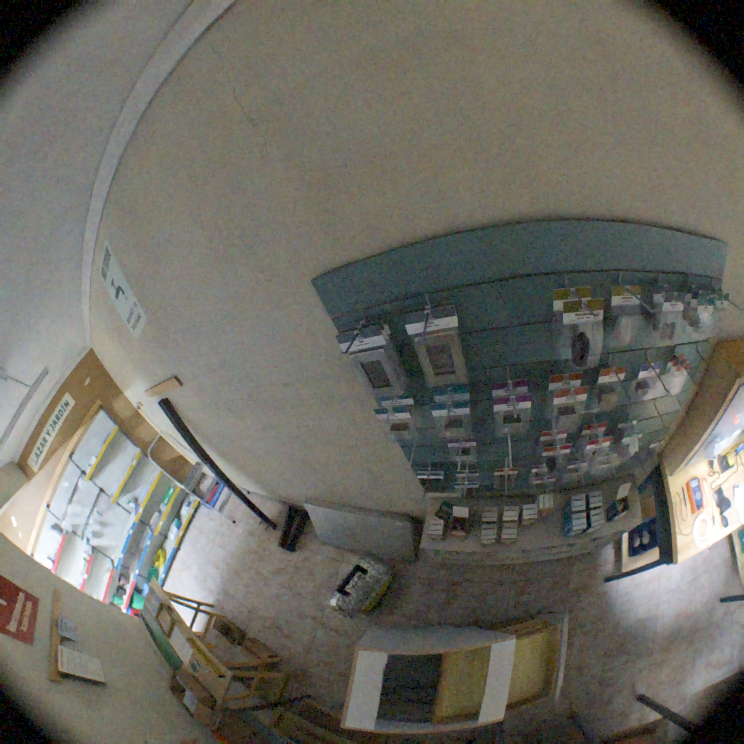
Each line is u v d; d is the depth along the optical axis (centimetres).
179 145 26.2
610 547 74.6
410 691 47.6
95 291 80.8
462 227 34.9
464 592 111.5
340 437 93.7
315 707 48.4
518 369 48.7
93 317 107.8
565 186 21.5
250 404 97.8
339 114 23.7
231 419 116.8
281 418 97.3
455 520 94.1
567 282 32.1
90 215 34.1
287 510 220.7
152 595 87.4
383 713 25.6
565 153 16.7
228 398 101.2
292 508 206.9
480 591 107.2
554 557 93.0
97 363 179.2
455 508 88.0
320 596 141.5
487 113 17.6
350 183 34.1
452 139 23.7
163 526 225.1
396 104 20.8
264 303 58.6
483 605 98.2
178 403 134.8
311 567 164.9
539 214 27.7
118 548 138.7
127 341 104.9
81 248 45.7
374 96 20.0
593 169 15.6
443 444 75.5
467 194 30.3
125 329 95.5
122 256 56.3
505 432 49.4
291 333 63.4
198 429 155.6
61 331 75.5
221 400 105.3
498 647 39.5
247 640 102.9
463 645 45.4
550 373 46.3
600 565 70.8
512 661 31.6
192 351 84.7
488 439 67.9
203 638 95.4
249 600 147.1
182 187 36.3
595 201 19.9
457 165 27.1
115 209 39.1
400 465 96.7
